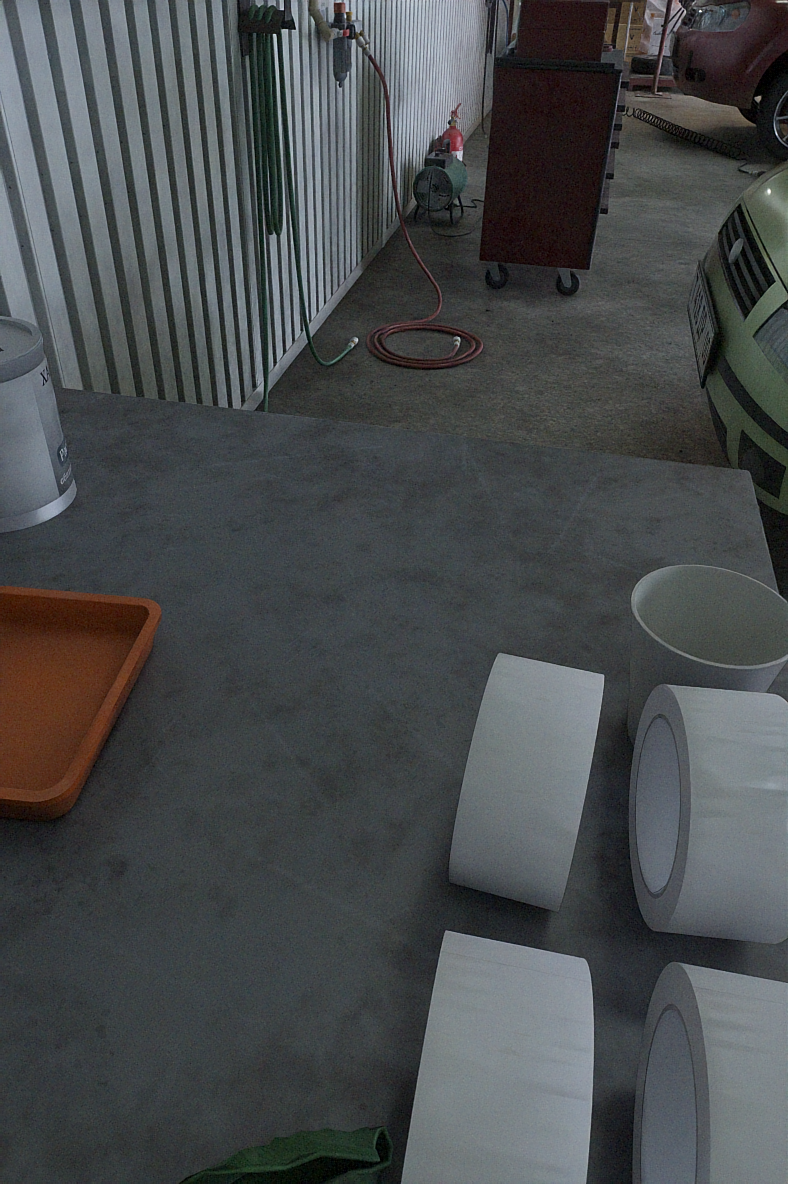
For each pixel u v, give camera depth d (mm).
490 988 261
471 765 346
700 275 2158
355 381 2838
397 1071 341
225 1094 333
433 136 4939
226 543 631
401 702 505
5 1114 325
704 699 363
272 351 2778
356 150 3389
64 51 1462
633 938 389
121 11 1613
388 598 583
